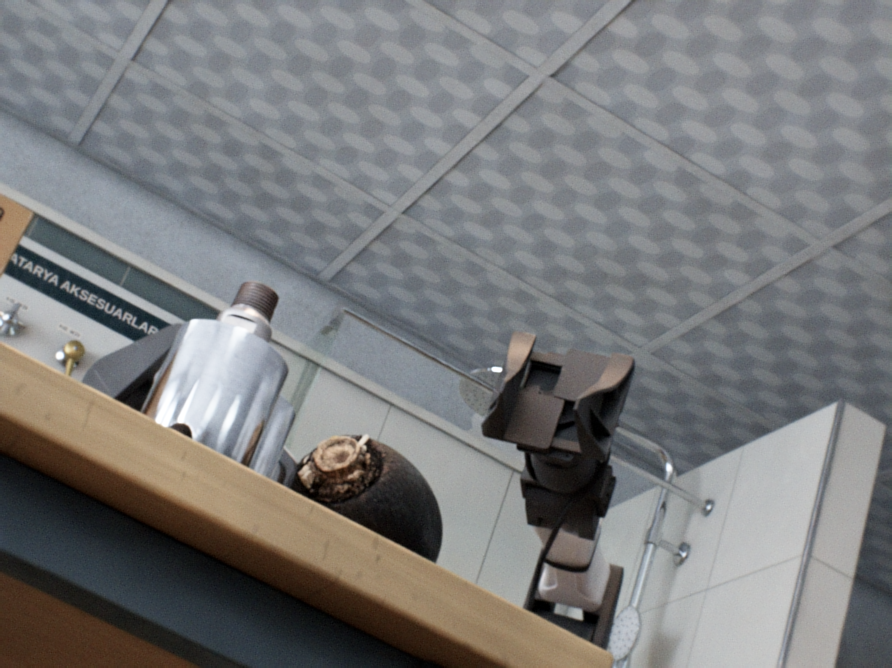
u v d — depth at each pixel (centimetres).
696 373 358.5
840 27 261.2
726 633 294.5
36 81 345.5
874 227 299.2
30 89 348.7
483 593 78.7
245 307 85.3
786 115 282.0
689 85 283.4
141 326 335.7
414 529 85.7
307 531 76.0
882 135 278.6
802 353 339.5
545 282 347.7
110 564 75.8
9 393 72.3
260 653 77.4
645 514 346.6
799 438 305.5
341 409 350.5
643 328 350.5
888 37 259.8
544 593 180.3
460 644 77.5
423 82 305.5
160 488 73.8
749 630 288.2
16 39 335.2
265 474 94.8
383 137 323.4
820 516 288.1
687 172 302.9
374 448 86.9
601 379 147.4
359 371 373.7
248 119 332.7
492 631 78.3
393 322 380.8
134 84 335.1
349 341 375.2
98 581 75.3
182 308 342.8
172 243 364.8
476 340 376.4
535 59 290.3
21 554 74.3
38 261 331.0
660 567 329.0
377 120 319.5
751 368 350.1
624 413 382.6
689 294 334.8
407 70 304.1
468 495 356.4
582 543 166.7
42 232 335.4
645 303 342.4
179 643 76.9
